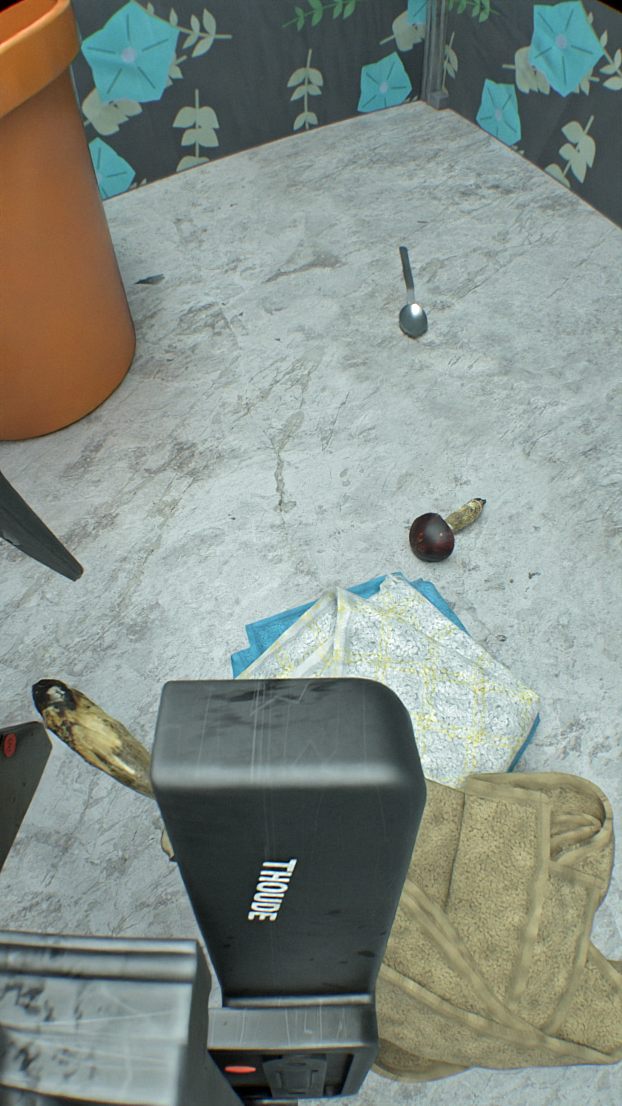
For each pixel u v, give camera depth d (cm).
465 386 45.2
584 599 36.9
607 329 47.3
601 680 34.5
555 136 54.3
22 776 13.7
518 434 42.9
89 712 15.0
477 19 53.0
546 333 47.4
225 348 48.7
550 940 24.3
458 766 27.6
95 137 54.3
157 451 44.3
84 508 42.4
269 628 35.8
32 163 28.1
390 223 55.2
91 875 31.4
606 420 43.0
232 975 6.1
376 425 44.1
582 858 26.4
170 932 30.0
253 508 41.5
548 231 53.6
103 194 60.0
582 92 48.1
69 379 41.5
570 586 37.3
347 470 42.4
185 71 52.6
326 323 49.3
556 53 47.6
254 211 57.5
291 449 43.6
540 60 49.8
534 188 57.1
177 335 49.8
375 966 6.1
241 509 41.5
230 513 41.4
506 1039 22.0
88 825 32.7
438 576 38.3
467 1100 25.3
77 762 34.3
